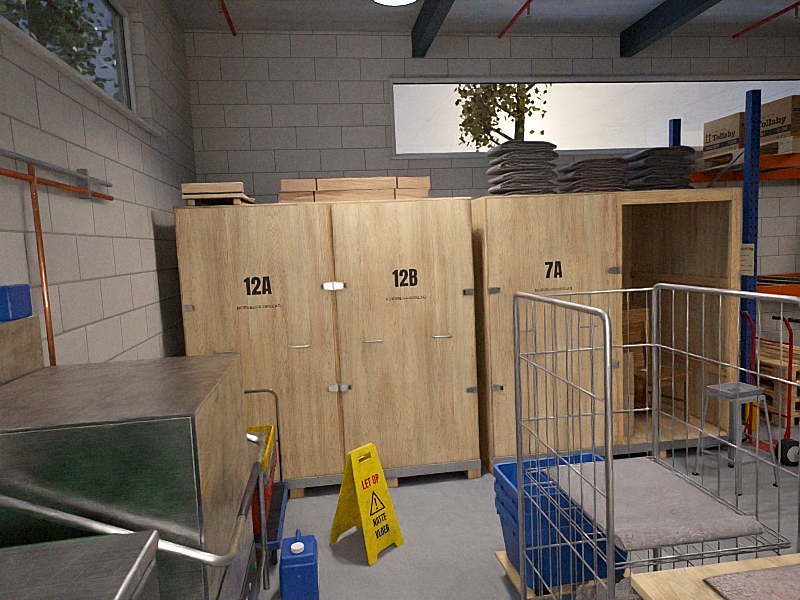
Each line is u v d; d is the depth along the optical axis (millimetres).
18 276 2020
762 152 5241
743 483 3875
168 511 1378
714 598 1387
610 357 1584
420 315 3950
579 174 4446
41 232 2120
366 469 3203
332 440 3937
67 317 2381
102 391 1623
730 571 1493
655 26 5014
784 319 4098
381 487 3253
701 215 4687
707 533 1769
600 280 4130
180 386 1638
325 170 5279
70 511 1344
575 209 4051
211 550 1463
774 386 4975
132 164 3343
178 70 4673
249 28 5028
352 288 3860
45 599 515
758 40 5813
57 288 2307
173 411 1379
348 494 3277
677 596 1399
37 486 1327
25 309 1944
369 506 3154
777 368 4915
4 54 2028
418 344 3967
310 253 3795
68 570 560
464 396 4054
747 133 4675
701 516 1897
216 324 3745
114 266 2951
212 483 1517
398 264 3893
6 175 1922
